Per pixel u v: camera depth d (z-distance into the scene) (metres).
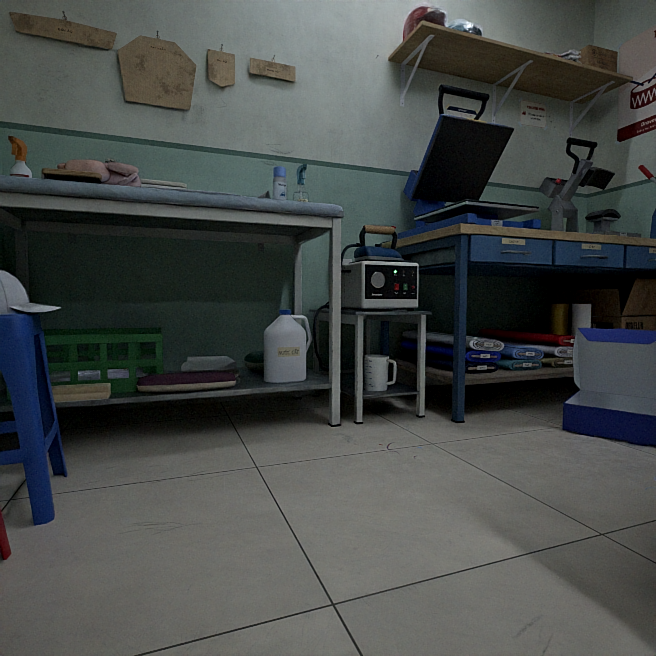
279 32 2.050
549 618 0.653
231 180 2.010
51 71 1.740
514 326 2.648
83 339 1.407
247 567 0.776
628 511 0.988
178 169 1.927
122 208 1.354
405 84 2.298
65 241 1.789
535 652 0.590
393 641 0.608
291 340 1.633
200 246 1.978
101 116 1.810
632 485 1.128
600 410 1.510
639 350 1.601
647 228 2.457
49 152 1.753
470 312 2.527
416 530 0.903
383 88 2.255
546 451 1.382
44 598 0.693
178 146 1.922
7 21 1.681
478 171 2.050
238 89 1.999
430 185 2.032
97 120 1.806
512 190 2.586
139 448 1.397
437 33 2.021
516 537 0.877
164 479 1.156
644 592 0.713
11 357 0.914
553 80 2.447
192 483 1.131
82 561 0.792
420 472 1.209
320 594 0.705
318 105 2.137
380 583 0.733
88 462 1.275
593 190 2.761
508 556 0.812
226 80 1.962
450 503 1.024
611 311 2.260
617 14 2.598
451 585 0.728
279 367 1.629
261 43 2.024
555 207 2.388
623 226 2.585
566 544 0.853
